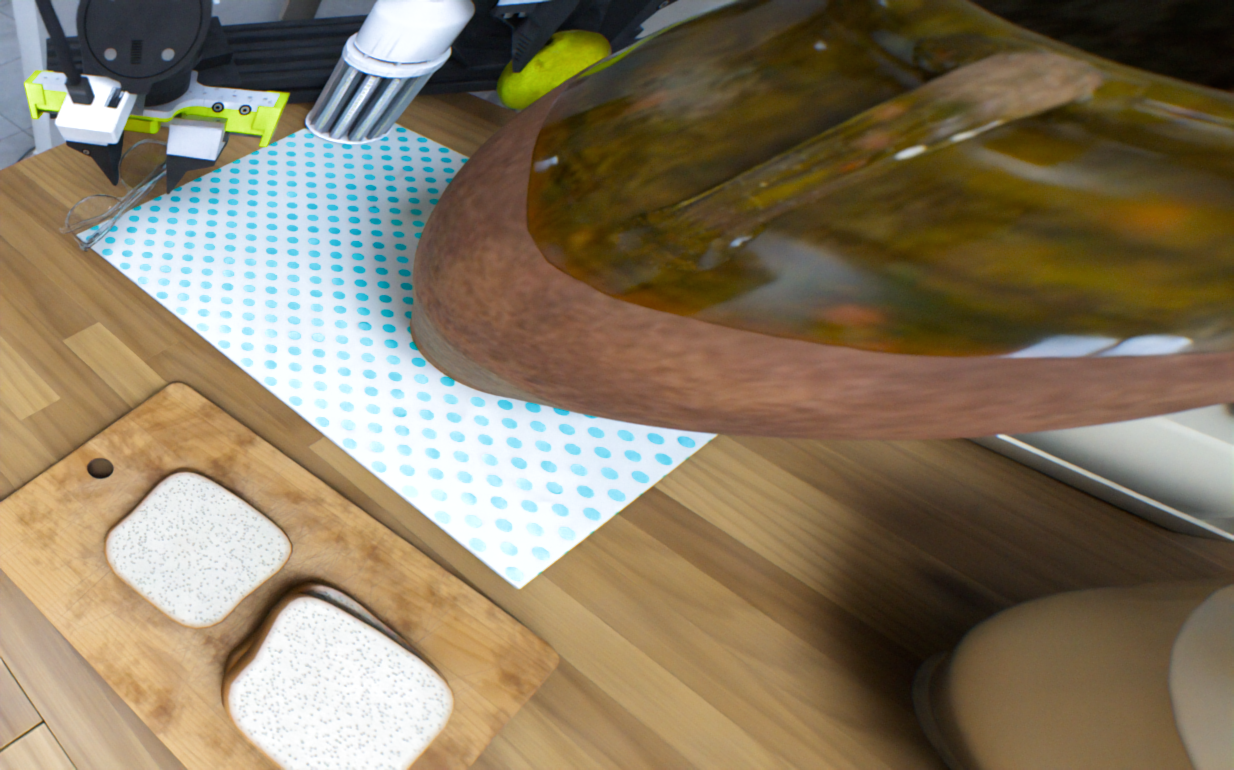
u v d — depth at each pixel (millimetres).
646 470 344
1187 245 126
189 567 310
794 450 348
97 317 444
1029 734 214
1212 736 175
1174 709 184
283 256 459
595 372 232
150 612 310
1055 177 132
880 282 155
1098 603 225
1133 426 294
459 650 289
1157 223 127
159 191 517
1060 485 325
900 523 321
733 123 172
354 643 273
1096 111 121
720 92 177
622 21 380
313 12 1691
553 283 220
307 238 468
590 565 321
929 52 137
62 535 336
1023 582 301
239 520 322
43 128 1585
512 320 248
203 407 375
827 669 287
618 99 204
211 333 423
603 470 346
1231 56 187
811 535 321
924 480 332
